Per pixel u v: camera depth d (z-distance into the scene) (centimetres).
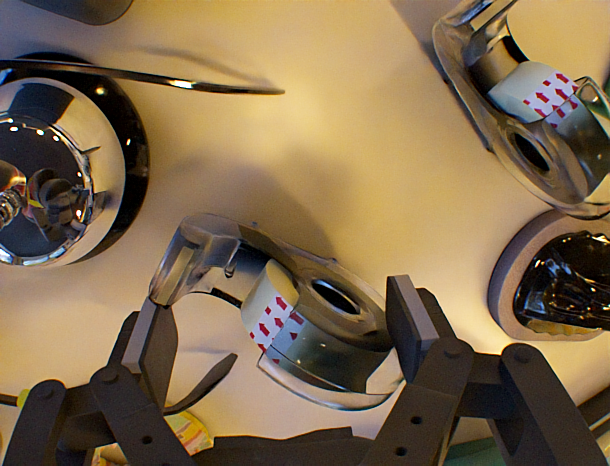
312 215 19.5
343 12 16.2
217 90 12.8
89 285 18.2
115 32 14.4
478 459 25.3
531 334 25.2
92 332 19.1
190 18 14.9
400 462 8.1
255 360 22.0
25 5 12.9
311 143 18.1
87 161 12.9
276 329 14.7
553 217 22.2
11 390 19.3
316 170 18.6
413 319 13.1
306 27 16.1
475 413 11.7
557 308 22.1
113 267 18.1
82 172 12.8
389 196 20.0
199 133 16.8
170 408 17.3
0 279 16.9
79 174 12.7
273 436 24.8
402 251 21.5
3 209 11.2
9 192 11.7
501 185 21.4
